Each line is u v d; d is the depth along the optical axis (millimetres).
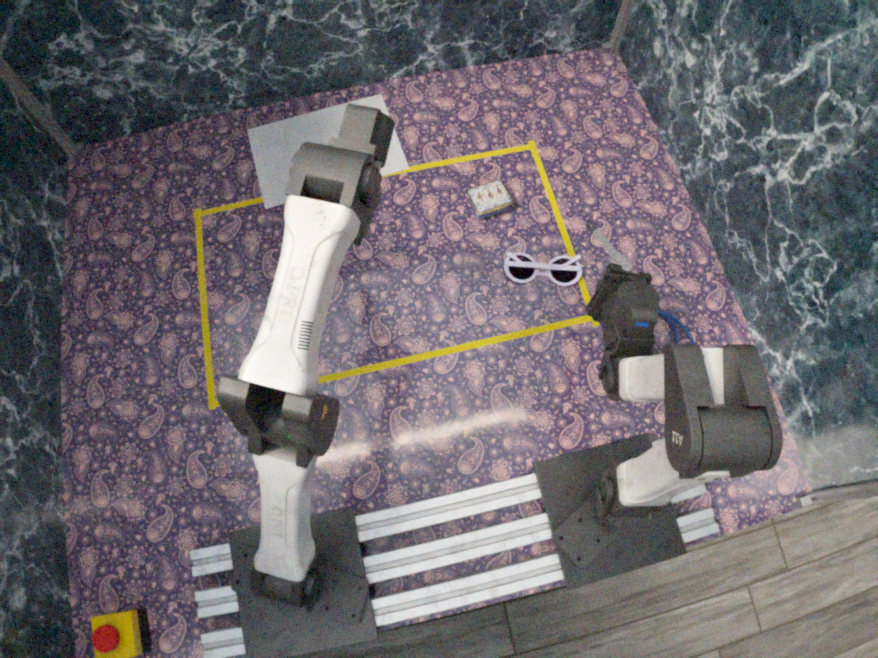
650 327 733
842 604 1566
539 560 824
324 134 1152
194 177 1115
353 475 908
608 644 1545
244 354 981
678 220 1083
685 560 1628
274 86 1145
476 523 882
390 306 1014
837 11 636
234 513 884
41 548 792
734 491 897
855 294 729
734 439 479
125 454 915
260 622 784
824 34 669
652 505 698
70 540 862
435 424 939
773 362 948
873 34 593
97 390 955
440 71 1217
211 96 1125
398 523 843
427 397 955
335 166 523
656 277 1038
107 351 981
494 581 820
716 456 480
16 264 888
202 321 1002
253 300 1018
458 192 1102
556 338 994
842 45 645
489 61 1221
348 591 793
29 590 737
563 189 1106
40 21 856
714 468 490
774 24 754
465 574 854
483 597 805
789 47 739
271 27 1009
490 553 828
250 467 911
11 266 873
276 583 674
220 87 1109
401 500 894
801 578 1600
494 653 1539
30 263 931
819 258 786
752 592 1589
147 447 920
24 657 683
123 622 771
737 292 1015
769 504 888
